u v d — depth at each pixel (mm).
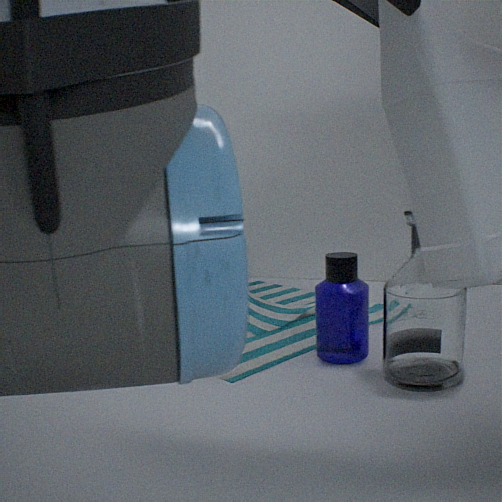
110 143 129
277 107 837
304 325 637
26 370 148
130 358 152
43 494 316
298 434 390
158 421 419
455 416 395
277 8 809
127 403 453
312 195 841
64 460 359
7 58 104
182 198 144
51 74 108
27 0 100
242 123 862
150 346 151
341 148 813
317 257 855
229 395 463
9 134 118
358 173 810
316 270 859
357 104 793
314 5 788
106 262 140
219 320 151
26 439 388
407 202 791
